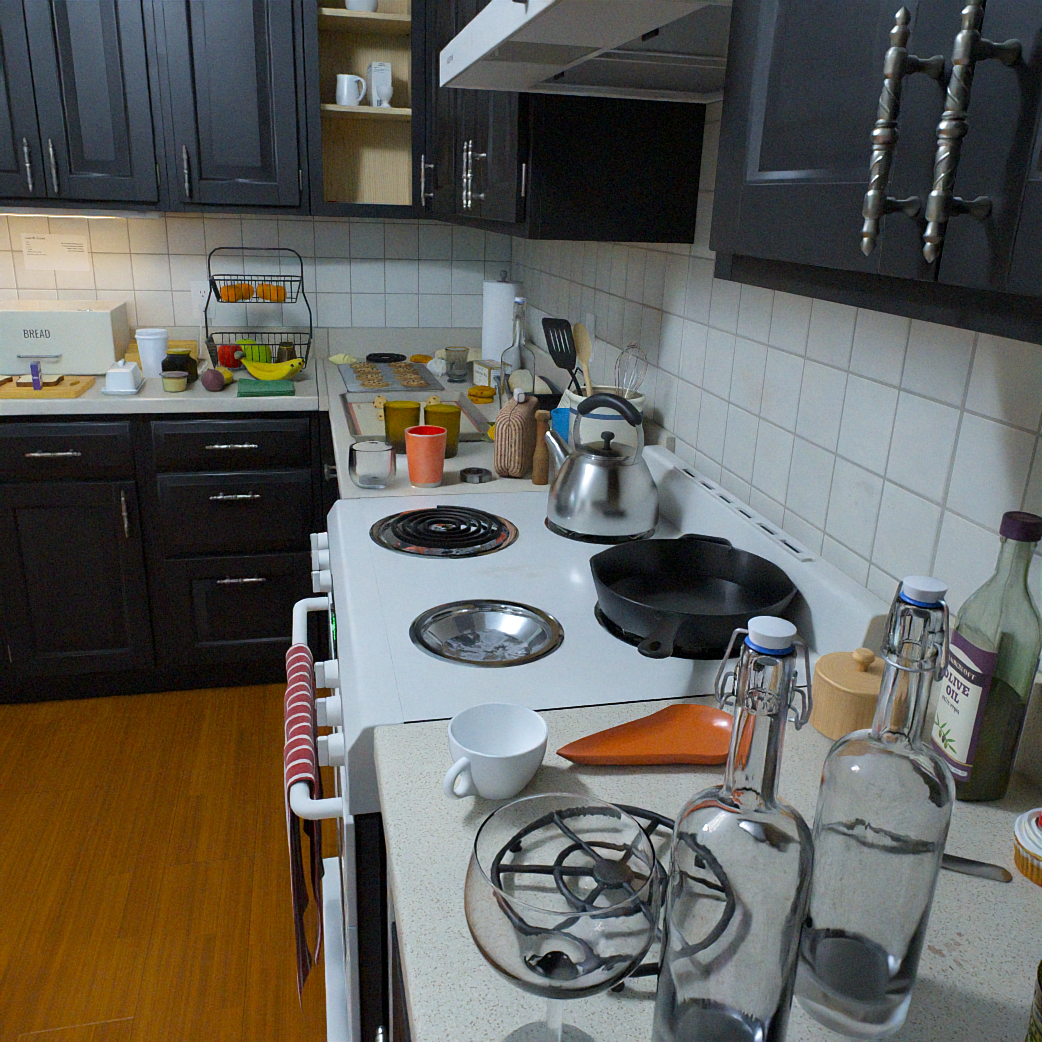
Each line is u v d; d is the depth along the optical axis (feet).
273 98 8.167
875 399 3.724
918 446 3.473
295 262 9.646
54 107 7.815
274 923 6.230
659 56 3.795
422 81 8.448
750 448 4.800
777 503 4.552
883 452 3.686
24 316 8.297
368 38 9.105
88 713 8.624
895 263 1.873
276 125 8.238
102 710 8.682
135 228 9.206
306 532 8.533
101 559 8.185
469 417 7.456
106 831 7.058
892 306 1.995
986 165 1.614
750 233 2.475
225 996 5.653
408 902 2.336
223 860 6.798
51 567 8.109
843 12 2.026
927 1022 2.043
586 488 4.816
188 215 9.275
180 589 8.427
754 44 2.410
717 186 2.657
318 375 9.034
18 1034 5.353
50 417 7.763
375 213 8.727
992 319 1.706
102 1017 5.480
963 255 1.680
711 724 3.150
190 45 7.900
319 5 8.918
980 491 3.160
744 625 3.608
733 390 4.964
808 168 2.230
